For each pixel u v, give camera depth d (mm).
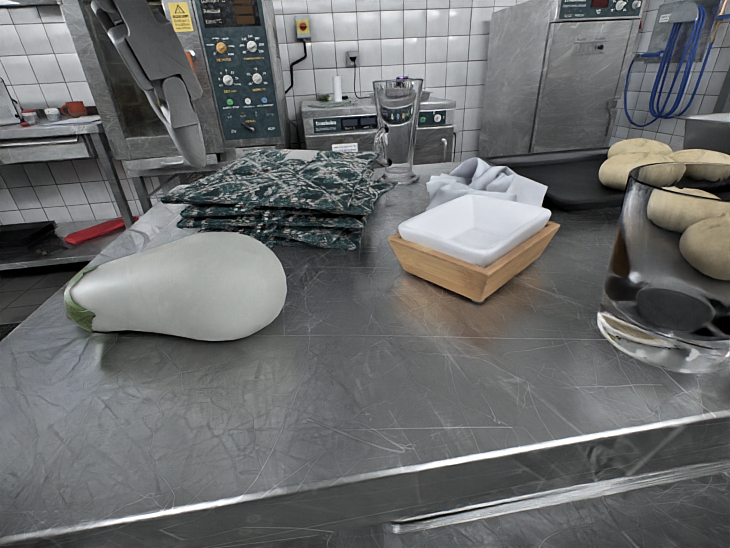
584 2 1773
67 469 181
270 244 400
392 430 192
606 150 671
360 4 2318
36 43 2170
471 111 2722
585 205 445
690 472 497
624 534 462
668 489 507
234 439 192
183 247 233
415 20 2402
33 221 2622
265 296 234
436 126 1949
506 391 211
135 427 201
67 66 2241
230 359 246
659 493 503
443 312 281
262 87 1701
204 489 169
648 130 3259
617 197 433
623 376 217
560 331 255
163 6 1514
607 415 194
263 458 181
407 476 173
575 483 199
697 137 644
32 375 242
